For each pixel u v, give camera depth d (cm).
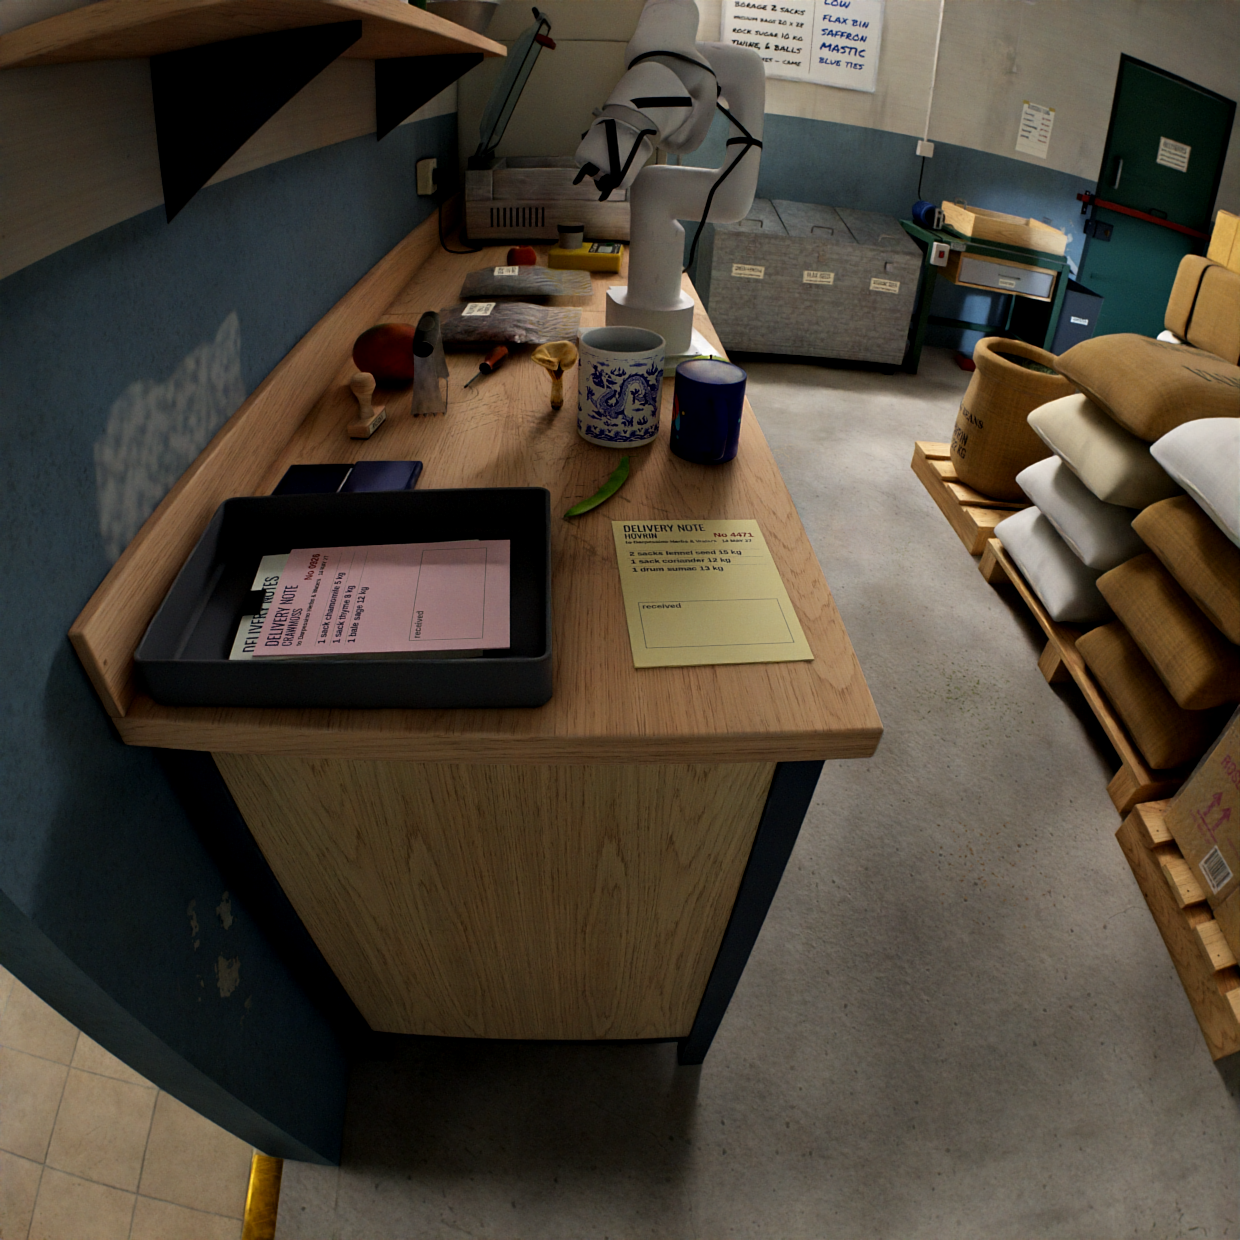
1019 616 211.3
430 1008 92.3
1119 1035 109.6
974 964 125.2
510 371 107.3
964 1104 103.1
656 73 71.7
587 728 54.7
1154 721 147.5
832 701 57.9
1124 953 123.7
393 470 80.5
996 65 304.9
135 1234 74.7
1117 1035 109.6
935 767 165.1
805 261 324.2
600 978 86.3
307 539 71.2
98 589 50.1
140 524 57.7
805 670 60.5
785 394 330.3
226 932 70.5
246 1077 68.6
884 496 262.4
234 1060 66.6
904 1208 89.4
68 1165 80.4
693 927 78.5
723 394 81.4
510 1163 96.2
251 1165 89.2
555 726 54.7
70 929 43.3
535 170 165.4
